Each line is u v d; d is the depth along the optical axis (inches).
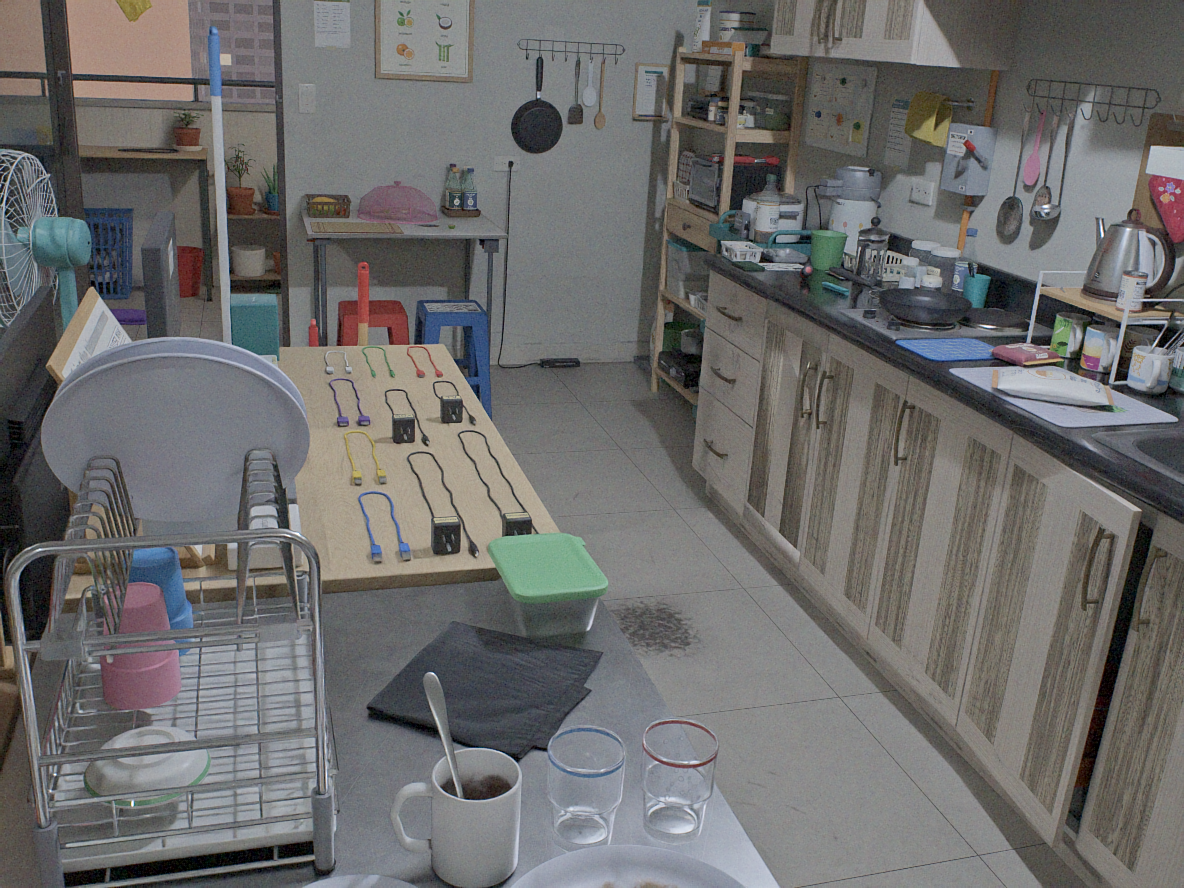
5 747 48.14
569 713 49.83
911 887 86.02
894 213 146.31
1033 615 87.22
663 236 194.87
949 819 94.05
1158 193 101.31
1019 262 122.79
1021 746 88.87
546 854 41.12
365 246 200.63
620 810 43.73
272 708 45.26
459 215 196.41
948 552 99.26
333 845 39.49
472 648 54.17
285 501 45.77
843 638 122.34
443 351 104.32
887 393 107.81
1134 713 78.40
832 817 93.49
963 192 127.04
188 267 248.48
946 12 118.06
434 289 206.83
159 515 45.66
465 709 49.27
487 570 63.02
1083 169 112.57
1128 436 84.20
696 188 184.54
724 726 105.19
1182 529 73.59
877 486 110.30
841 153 158.67
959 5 118.20
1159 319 97.54
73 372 41.23
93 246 239.90
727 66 186.94
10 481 68.70
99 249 245.05
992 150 125.86
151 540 33.85
